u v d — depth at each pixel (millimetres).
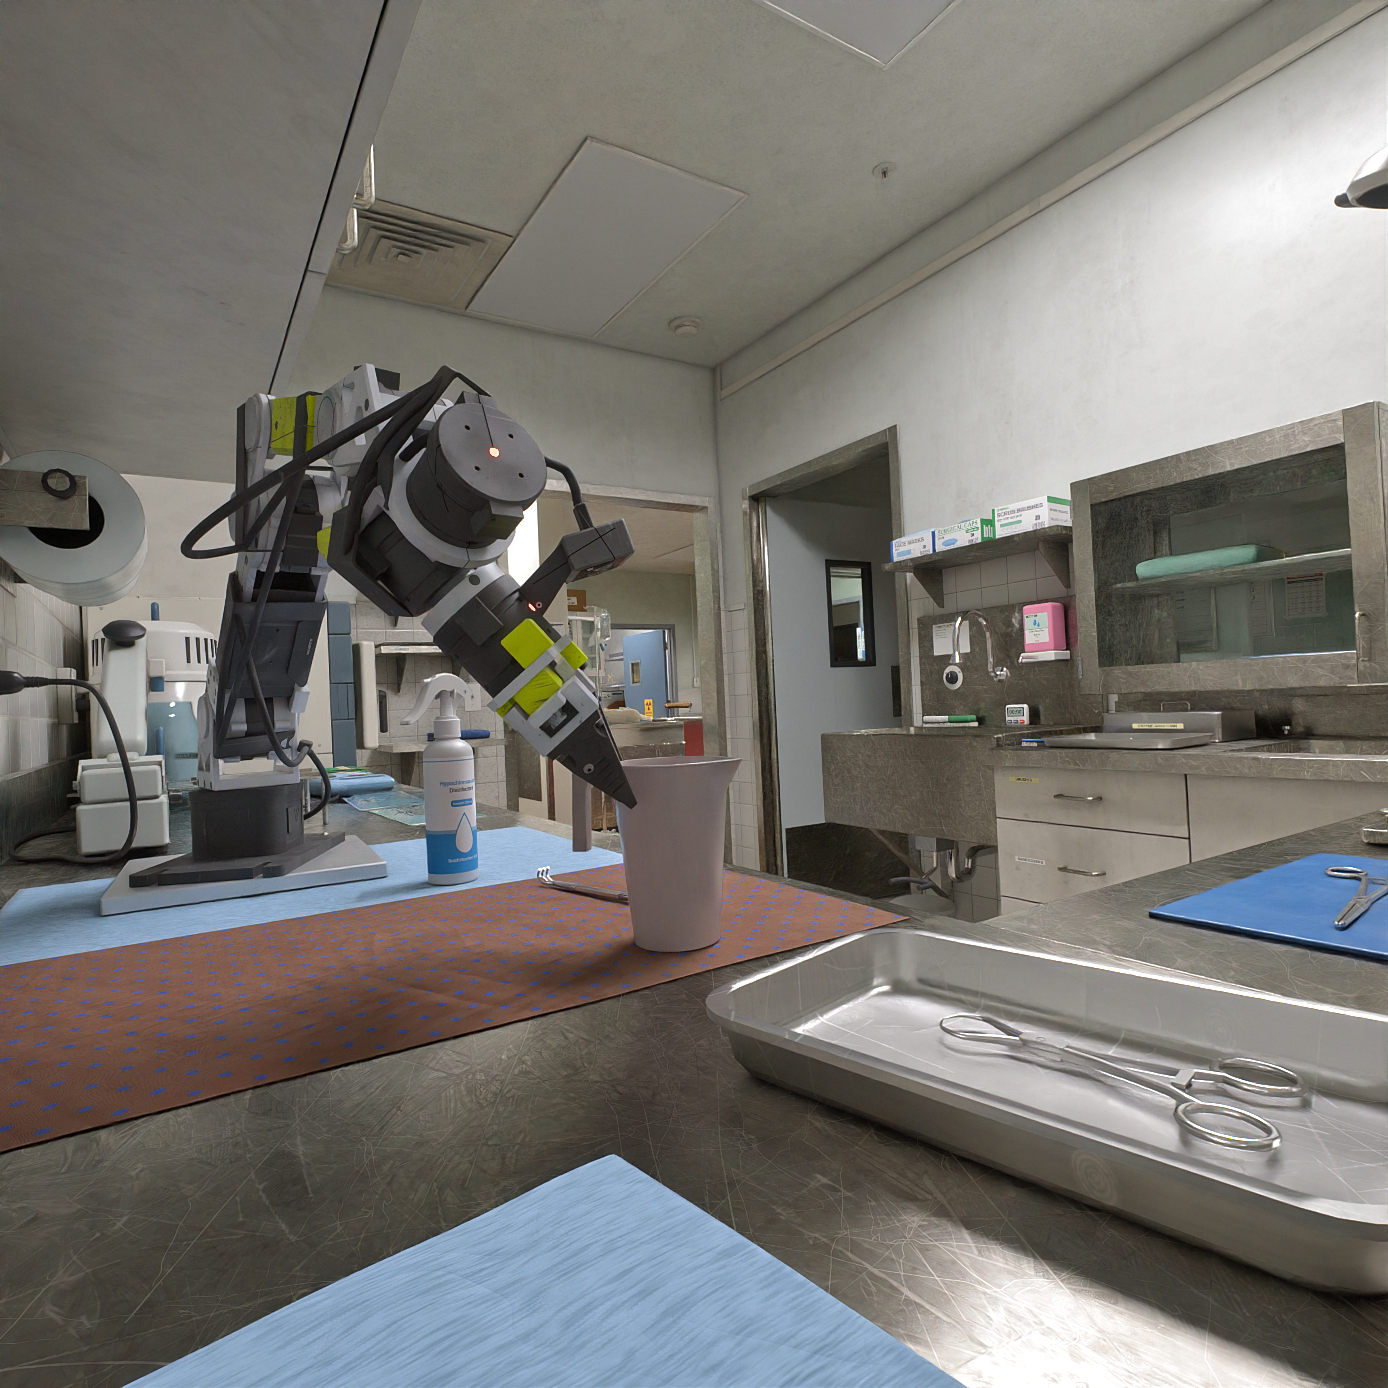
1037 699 2657
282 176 631
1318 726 2020
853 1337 147
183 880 725
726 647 4184
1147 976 352
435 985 467
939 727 2871
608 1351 146
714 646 4133
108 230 689
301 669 778
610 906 631
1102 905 572
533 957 511
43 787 1313
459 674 3349
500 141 2452
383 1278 169
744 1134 292
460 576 490
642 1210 187
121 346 899
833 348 3453
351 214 826
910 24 2082
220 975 503
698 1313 154
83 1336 210
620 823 519
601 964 490
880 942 433
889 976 429
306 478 689
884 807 2554
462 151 2488
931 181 2742
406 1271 171
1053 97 2378
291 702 800
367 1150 294
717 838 515
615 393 3895
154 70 524
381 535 467
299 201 663
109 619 1874
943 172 2698
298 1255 238
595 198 2733
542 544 6251
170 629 1631
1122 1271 216
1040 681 2646
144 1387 144
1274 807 1589
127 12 480
